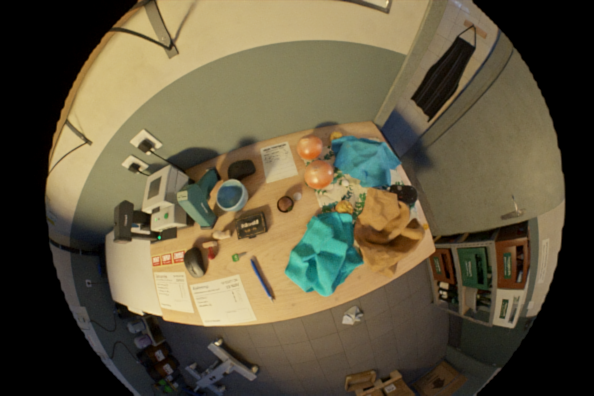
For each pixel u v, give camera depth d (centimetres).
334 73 26.8
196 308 27.0
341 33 16.2
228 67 18.5
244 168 37.7
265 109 33.0
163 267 30.1
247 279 31.0
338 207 35.1
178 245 33.0
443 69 45.9
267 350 84.2
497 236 35.9
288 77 25.6
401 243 29.8
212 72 17.9
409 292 100.5
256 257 32.9
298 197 37.5
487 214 45.8
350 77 28.4
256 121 36.0
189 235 34.2
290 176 40.0
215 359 72.9
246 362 76.5
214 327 88.8
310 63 23.1
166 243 32.9
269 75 23.8
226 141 38.7
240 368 63.6
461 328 54.7
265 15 10.5
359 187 38.9
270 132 42.3
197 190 27.5
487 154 38.9
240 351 81.4
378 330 89.6
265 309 28.6
